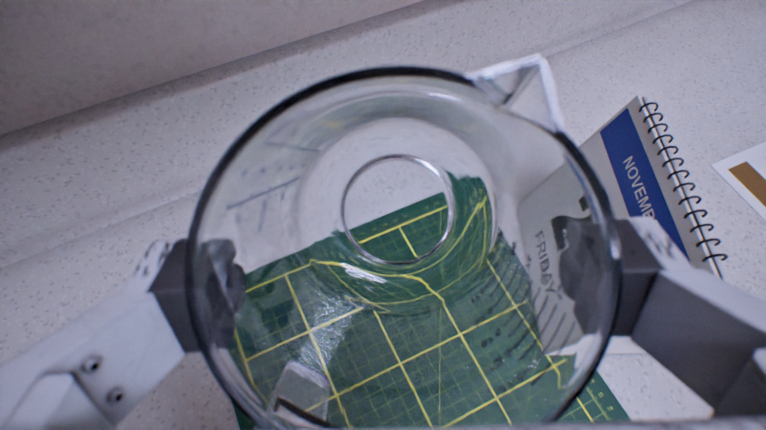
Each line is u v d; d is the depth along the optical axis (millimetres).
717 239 223
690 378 77
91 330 72
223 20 304
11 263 351
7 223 326
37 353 68
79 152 309
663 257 78
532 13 430
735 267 367
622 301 81
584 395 311
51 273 348
